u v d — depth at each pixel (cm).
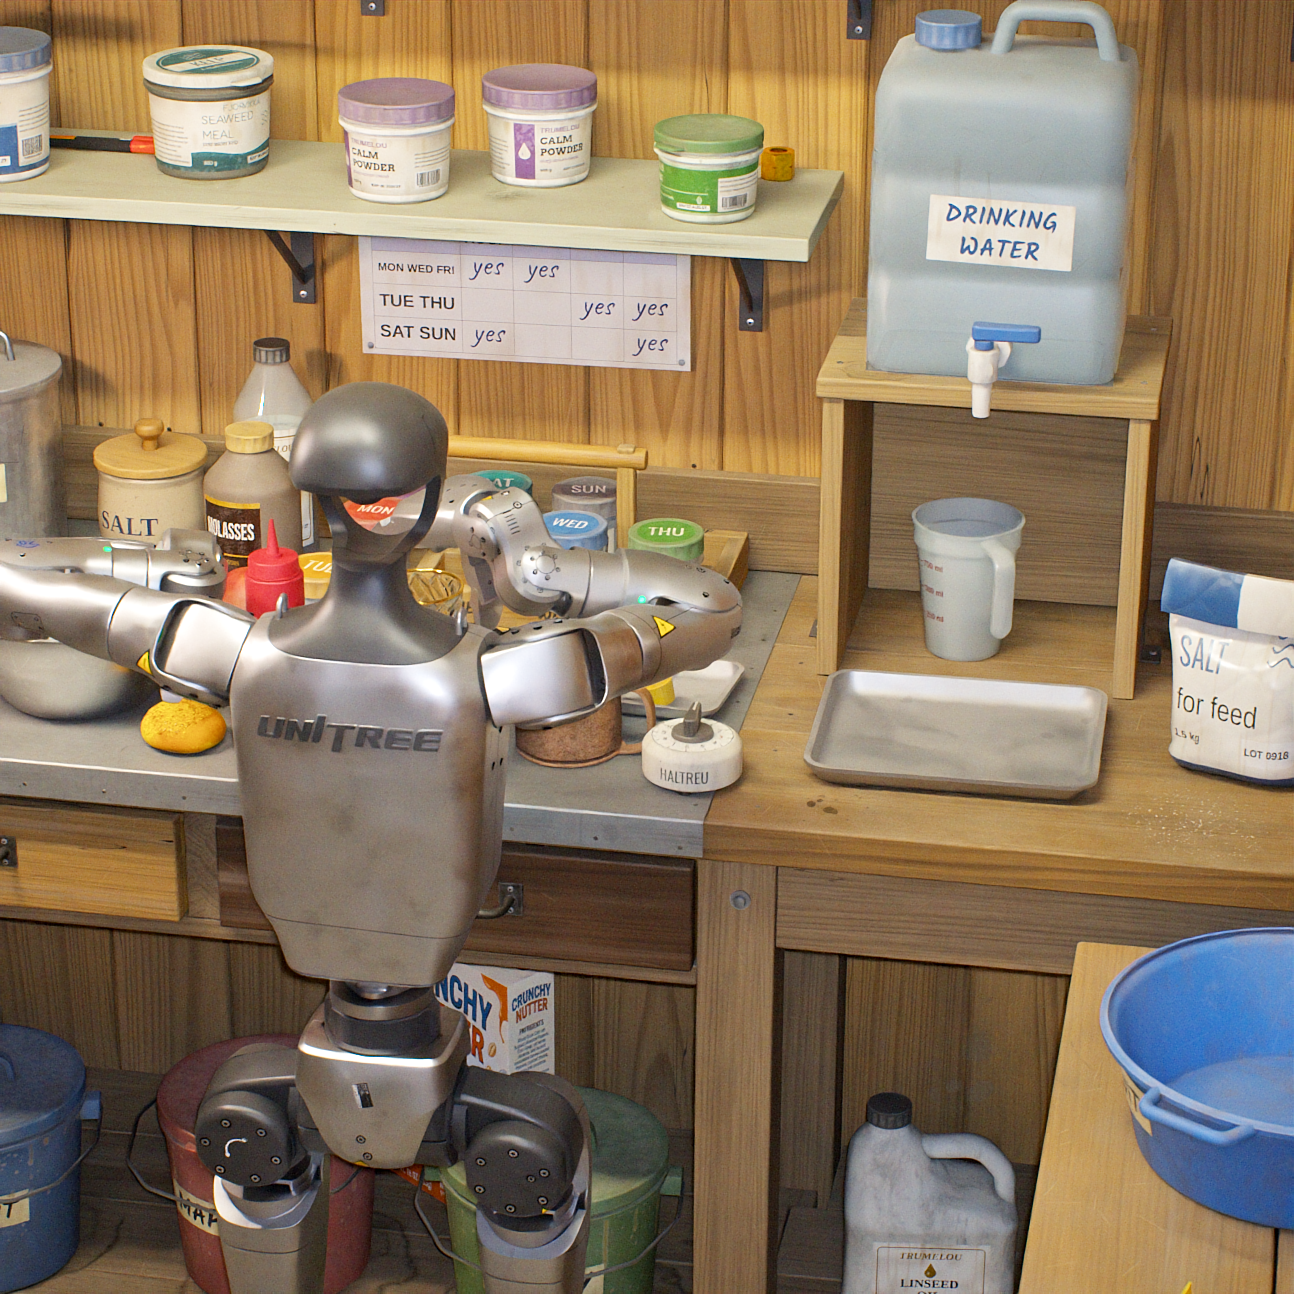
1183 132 332.1
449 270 351.0
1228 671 307.0
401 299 353.2
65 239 359.1
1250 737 306.5
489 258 349.7
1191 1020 274.1
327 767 271.7
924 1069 377.4
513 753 315.3
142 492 350.3
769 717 323.0
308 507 354.6
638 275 347.5
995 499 345.3
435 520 287.6
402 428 263.8
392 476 262.4
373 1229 362.1
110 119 352.3
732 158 318.9
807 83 337.1
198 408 363.2
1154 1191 259.6
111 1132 379.7
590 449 340.8
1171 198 334.8
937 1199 336.5
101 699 318.9
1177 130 332.1
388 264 352.0
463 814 272.2
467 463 356.9
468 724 269.3
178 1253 358.0
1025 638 340.2
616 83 340.8
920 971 372.8
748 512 353.2
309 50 345.3
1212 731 308.7
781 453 352.6
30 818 318.3
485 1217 295.0
